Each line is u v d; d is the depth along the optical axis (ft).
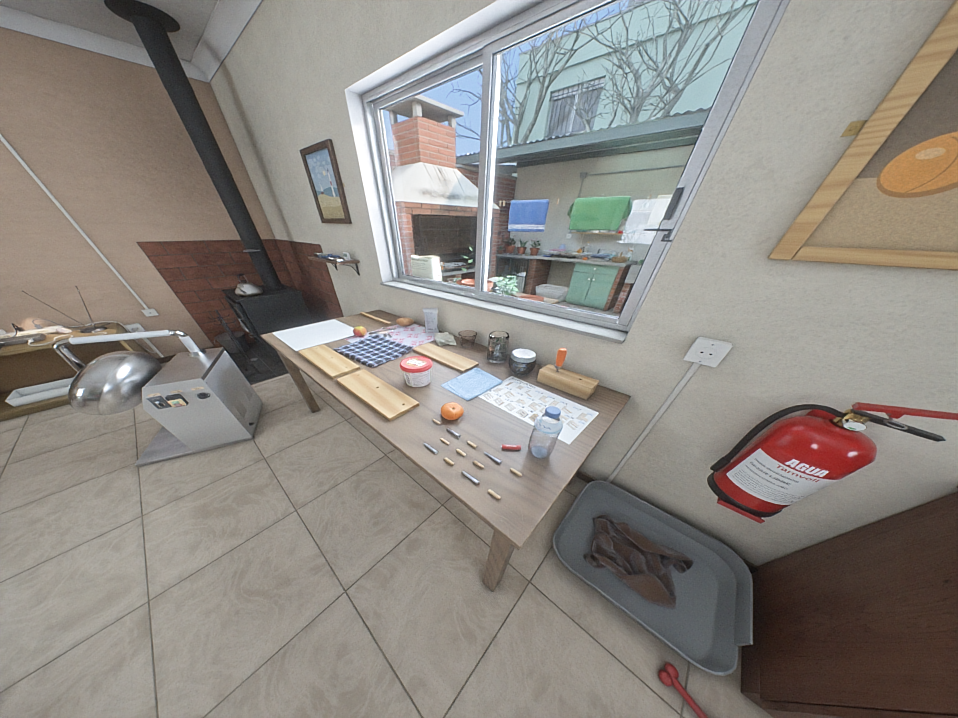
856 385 1.923
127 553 3.319
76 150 5.372
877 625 1.801
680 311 2.395
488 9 2.268
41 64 4.775
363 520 3.724
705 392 2.580
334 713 2.255
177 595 2.952
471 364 3.606
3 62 4.556
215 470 4.442
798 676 2.046
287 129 5.002
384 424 2.575
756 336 2.145
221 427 4.680
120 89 5.404
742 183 1.815
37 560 3.239
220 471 4.425
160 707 2.272
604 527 3.525
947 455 1.810
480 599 2.954
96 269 6.203
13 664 2.481
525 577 3.147
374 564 3.246
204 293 7.702
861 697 1.667
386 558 3.305
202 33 4.837
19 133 4.912
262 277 7.146
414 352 4.031
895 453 1.961
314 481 4.276
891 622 1.746
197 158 6.500
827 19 1.376
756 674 2.347
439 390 3.115
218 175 5.701
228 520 3.701
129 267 6.533
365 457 4.728
